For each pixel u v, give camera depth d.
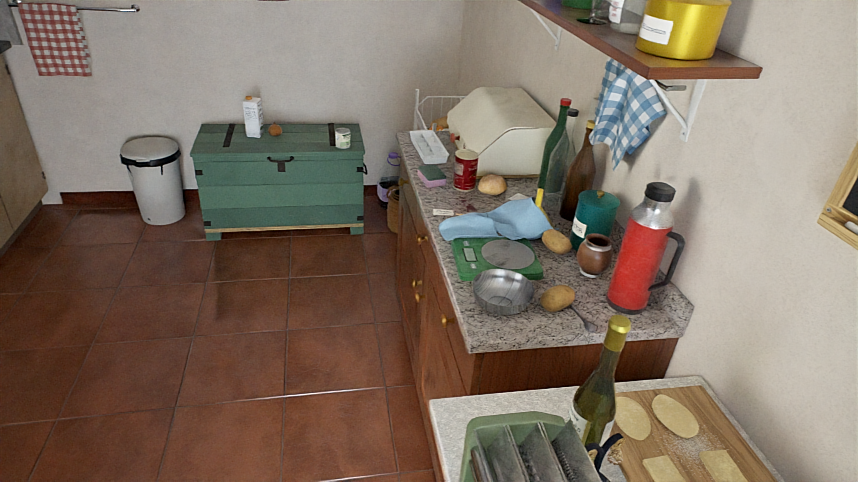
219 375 2.239
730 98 1.136
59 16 2.724
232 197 2.925
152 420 2.046
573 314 1.310
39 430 1.992
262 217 3.014
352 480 1.886
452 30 3.121
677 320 1.299
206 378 2.223
